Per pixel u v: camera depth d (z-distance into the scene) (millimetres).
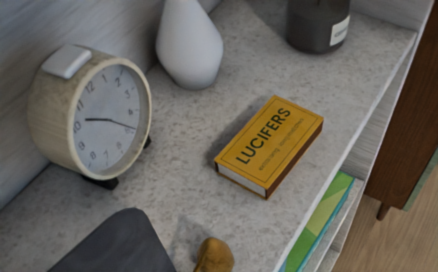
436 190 1314
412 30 518
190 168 404
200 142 421
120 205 381
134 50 442
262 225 372
